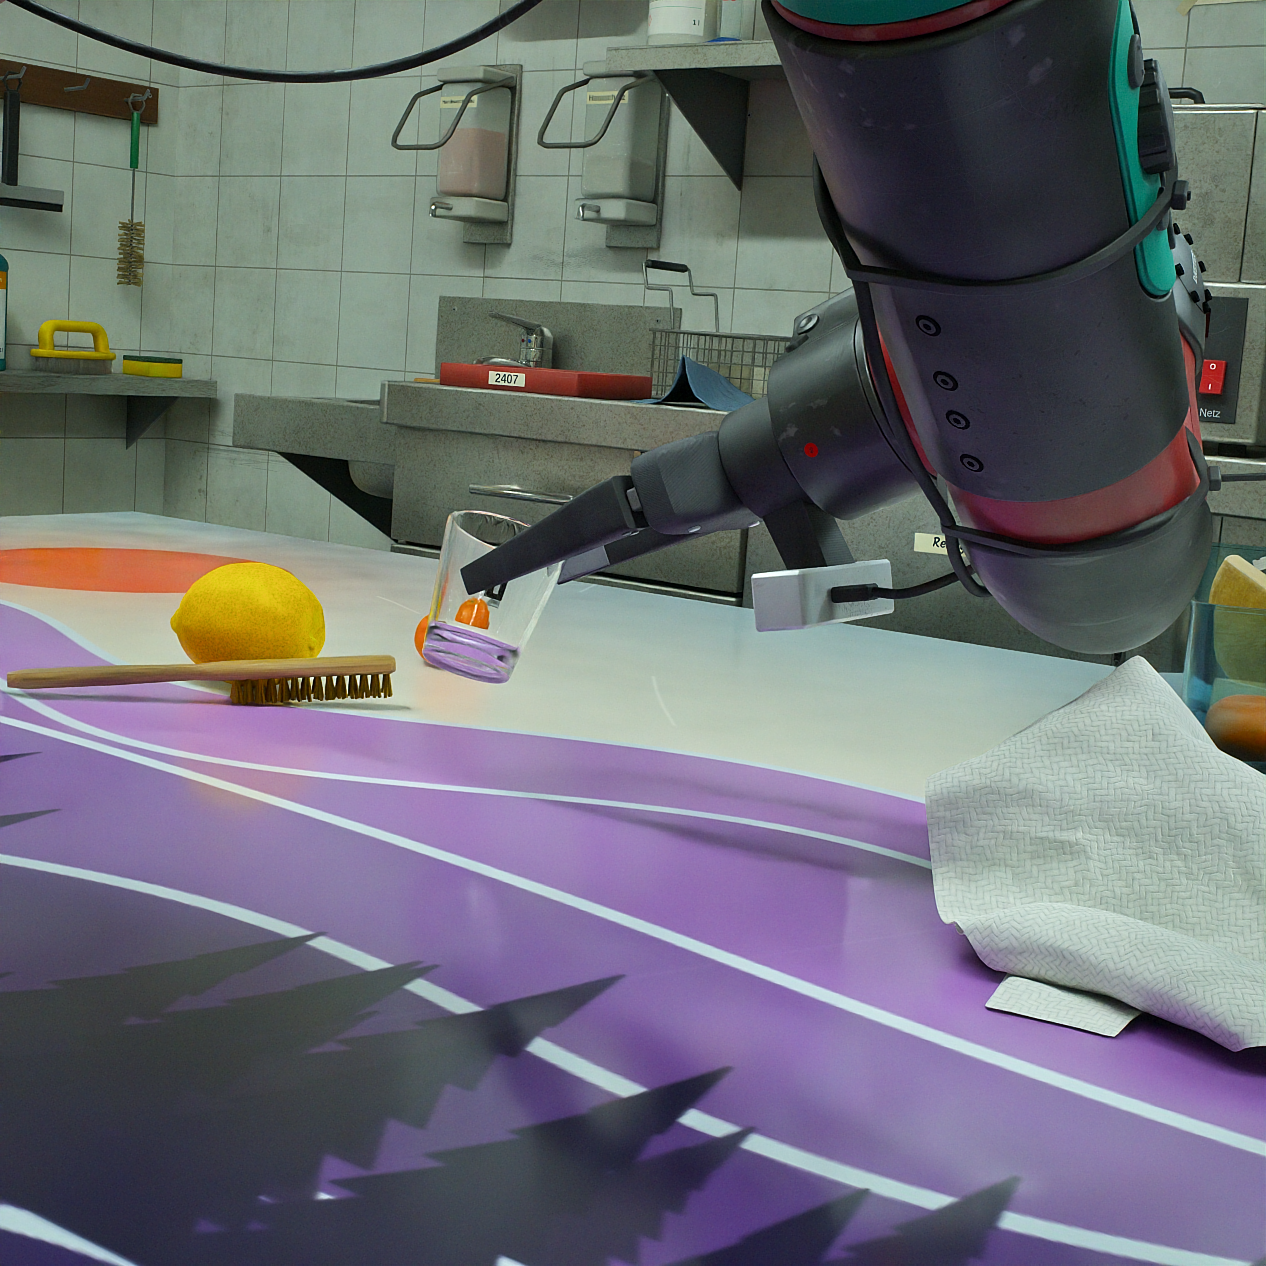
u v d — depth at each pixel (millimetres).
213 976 625
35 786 857
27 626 1289
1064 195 496
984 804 722
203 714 1041
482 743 1018
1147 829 710
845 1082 571
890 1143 528
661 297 2599
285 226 3029
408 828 831
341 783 905
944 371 554
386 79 2874
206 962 638
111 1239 440
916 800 955
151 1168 479
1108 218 509
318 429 2443
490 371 2083
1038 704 1263
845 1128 536
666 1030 605
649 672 1282
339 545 1909
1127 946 639
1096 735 725
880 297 548
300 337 3028
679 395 2041
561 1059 574
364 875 754
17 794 840
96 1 2998
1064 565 618
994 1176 510
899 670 1365
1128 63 490
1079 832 714
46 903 688
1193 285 725
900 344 560
